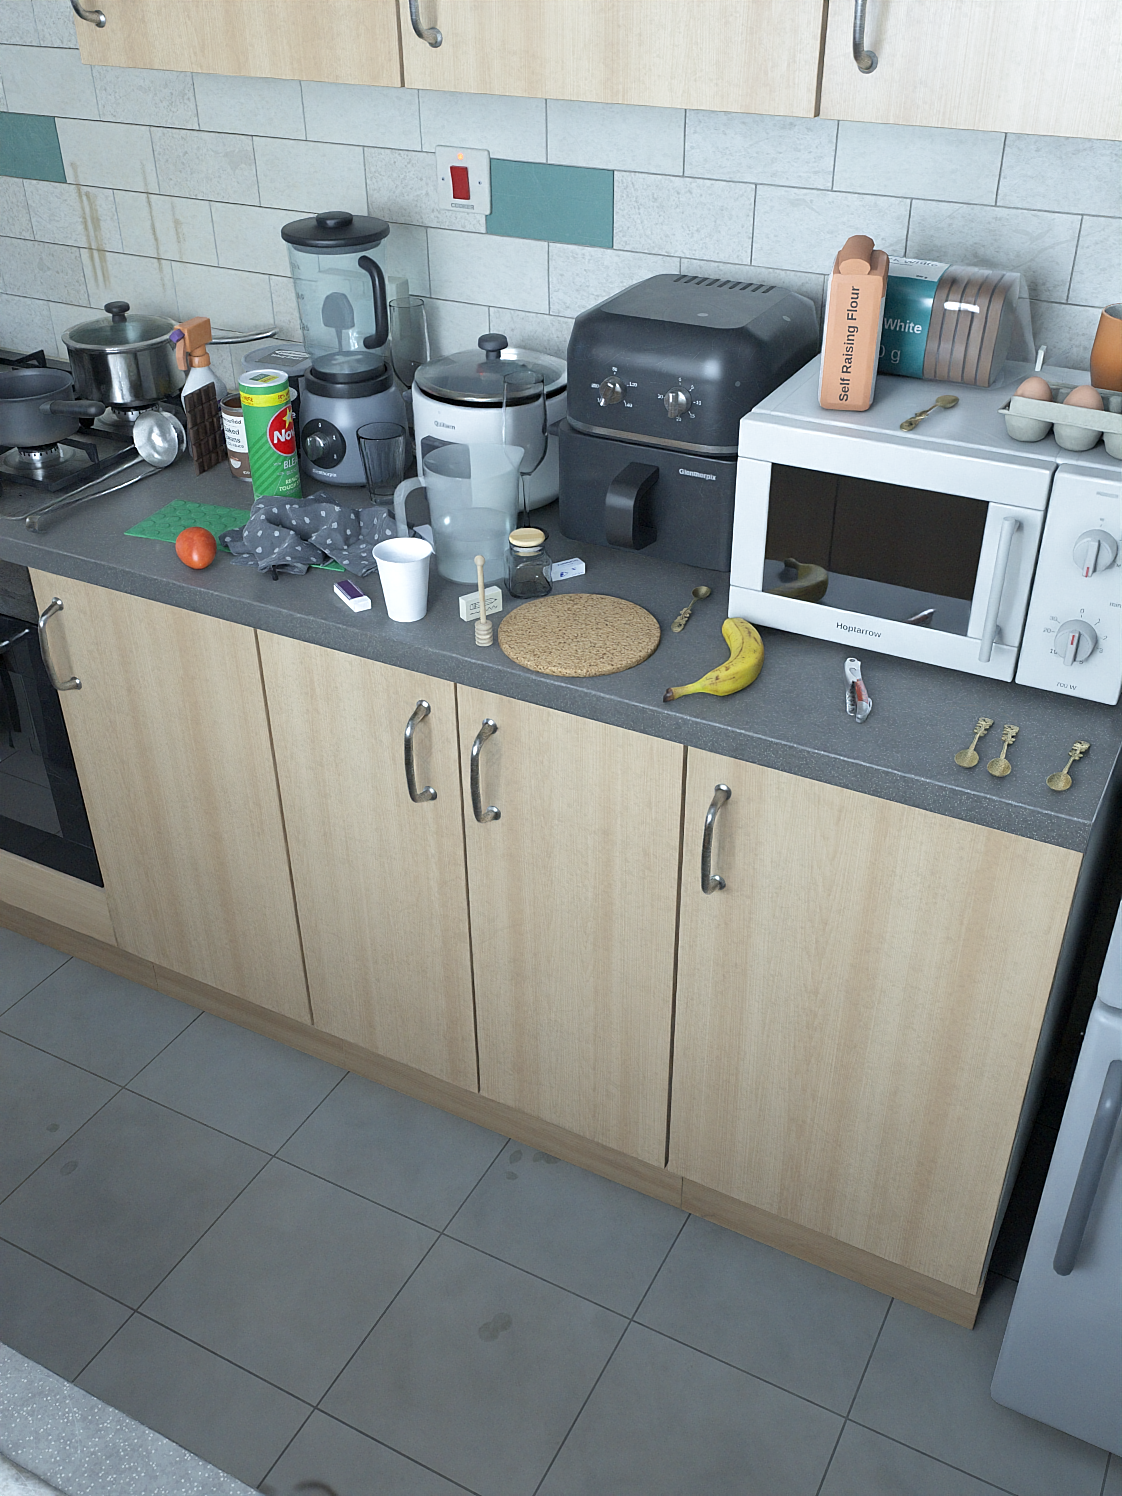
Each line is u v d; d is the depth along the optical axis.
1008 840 1.415
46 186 2.348
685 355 1.608
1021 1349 1.673
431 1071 2.083
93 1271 1.986
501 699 1.649
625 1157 2.066
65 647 1.999
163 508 1.962
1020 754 1.423
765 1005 1.690
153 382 2.182
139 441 2.095
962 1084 1.603
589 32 1.485
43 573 1.941
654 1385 1.832
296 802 1.924
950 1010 1.558
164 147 2.194
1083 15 1.267
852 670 1.543
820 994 1.639
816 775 1.449
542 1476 1.732
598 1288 1.955
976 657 1.519
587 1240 2.022
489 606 1.684
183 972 2.275
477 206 1.975
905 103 1.373
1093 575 1.413
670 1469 1.738
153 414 2.083
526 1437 1.775
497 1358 1.867
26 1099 2.259
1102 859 1.771
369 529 1.845
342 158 2.053
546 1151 2.151
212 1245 2.021
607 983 1.804
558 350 2.039
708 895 1.646
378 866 1.907
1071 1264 1.495
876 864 1.508
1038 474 1.390
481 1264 1.990
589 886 1.733
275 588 1.754
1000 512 1.427
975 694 1.523
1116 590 1.410
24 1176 2.129
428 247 2.058
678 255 1.881
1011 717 1.483
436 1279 1.970
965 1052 1.578
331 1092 2.265
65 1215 2.068
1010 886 1.441
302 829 1.946
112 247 2.345
